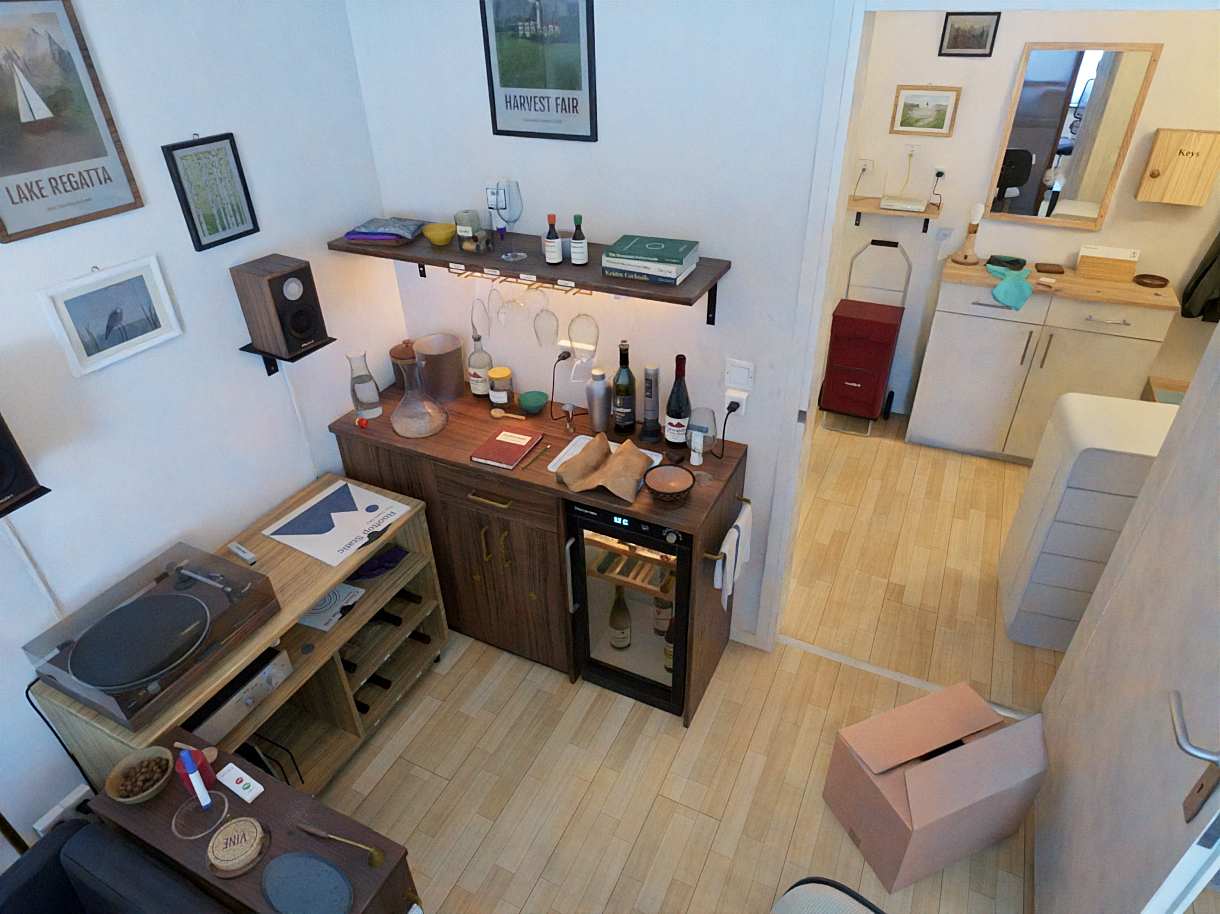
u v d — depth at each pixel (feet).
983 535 10.739
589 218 7.132
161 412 6.360
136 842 4.868
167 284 6.153
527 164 7.133
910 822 6.080
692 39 5.922
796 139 5.956
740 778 7.565
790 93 5.806
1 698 5.698
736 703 8.345
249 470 7.341
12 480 4.831
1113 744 5.530
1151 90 9.929
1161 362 11.491
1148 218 10.647
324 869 4.521
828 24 5.461
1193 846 3.977
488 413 8.218
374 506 7.642
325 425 8.135
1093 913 5.112
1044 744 6.433
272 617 6.354
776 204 6.285
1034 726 6.394
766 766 7.674
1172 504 5.542
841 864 6.816
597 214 7.073
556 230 7.048
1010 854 6.864
